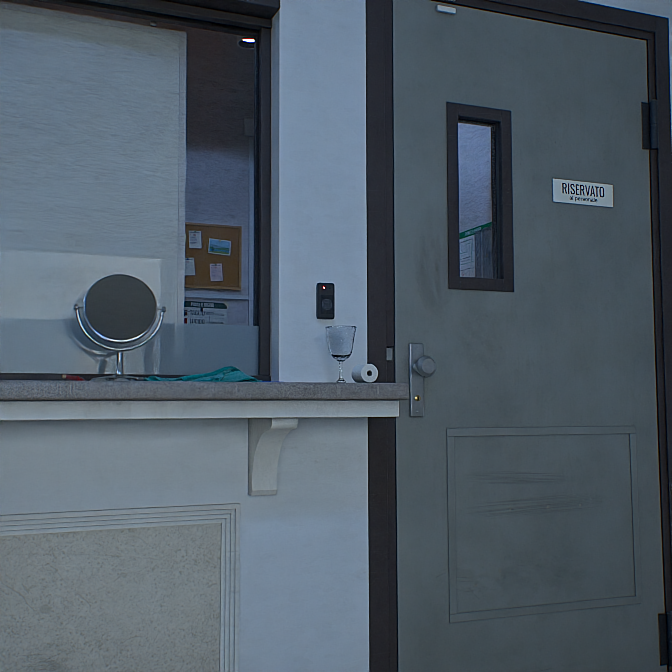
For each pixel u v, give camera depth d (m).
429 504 2.438
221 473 2.220
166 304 2.367
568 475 2.620
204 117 5.425
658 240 2.813
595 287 2.710
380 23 2.483
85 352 2.229
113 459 2.123
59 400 1.886
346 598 2.322
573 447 2.634
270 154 2.410
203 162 5.400
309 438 2.316
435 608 2.421
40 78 2.289
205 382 1.983
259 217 2.397
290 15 2.388
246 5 2.351
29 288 2.239
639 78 2.837
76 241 2.291
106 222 2.324
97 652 2.076
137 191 2.361
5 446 2.035
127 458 2.136
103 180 2.329
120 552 2.112
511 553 2.526
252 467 2.210
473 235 4.022
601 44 2.789
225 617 2.186
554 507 2.593
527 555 2.545
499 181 2.618
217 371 2.138
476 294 2.547
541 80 2.691
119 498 2.122
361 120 2.445
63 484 2.076
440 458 2.462
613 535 2.664
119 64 2.369
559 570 2.582
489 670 2.470
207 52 5.464
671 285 2.810
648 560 2.706
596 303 2.707
